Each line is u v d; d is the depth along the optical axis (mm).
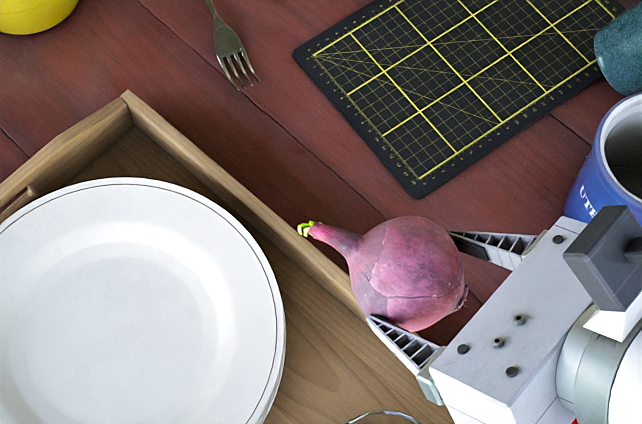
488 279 792
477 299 786
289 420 739
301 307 775
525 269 555
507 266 611
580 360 493
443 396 541
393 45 879
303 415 740
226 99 862
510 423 501
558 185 826
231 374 709
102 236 758
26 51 884
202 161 788
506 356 515
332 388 748
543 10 893
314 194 824
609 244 442
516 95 857
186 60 879
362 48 878
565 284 536
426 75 866
